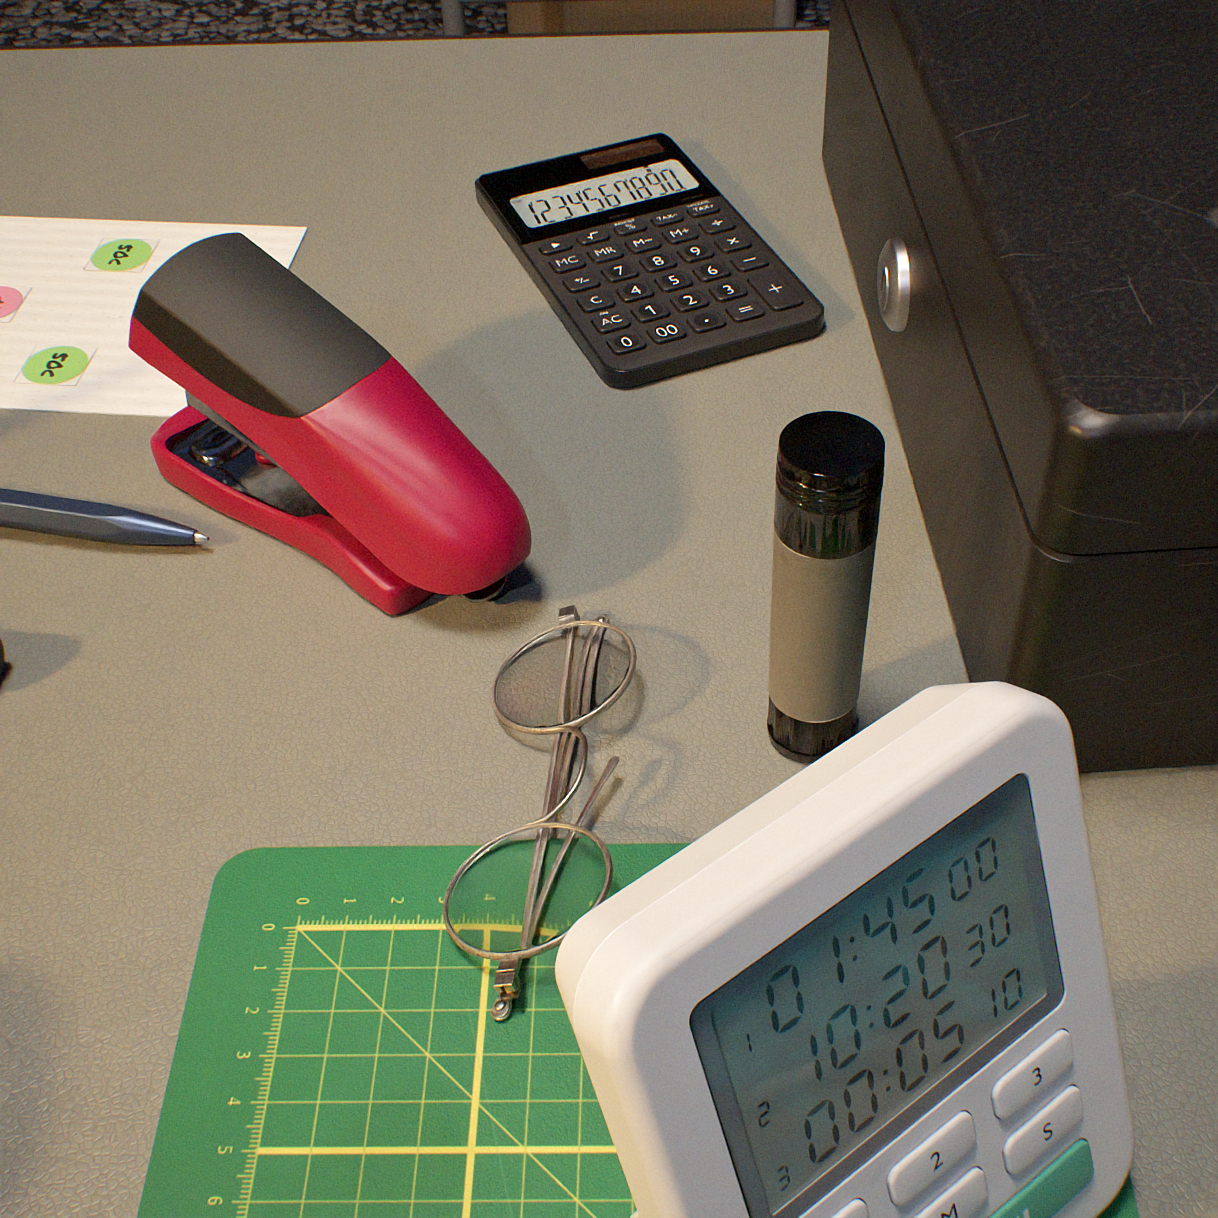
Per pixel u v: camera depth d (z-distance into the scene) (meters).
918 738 0.244
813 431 0.328
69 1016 0.337
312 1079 0.321
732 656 0.403
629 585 0.422
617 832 0.366
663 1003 0.218
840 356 0.488
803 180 0.560
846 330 0.498
